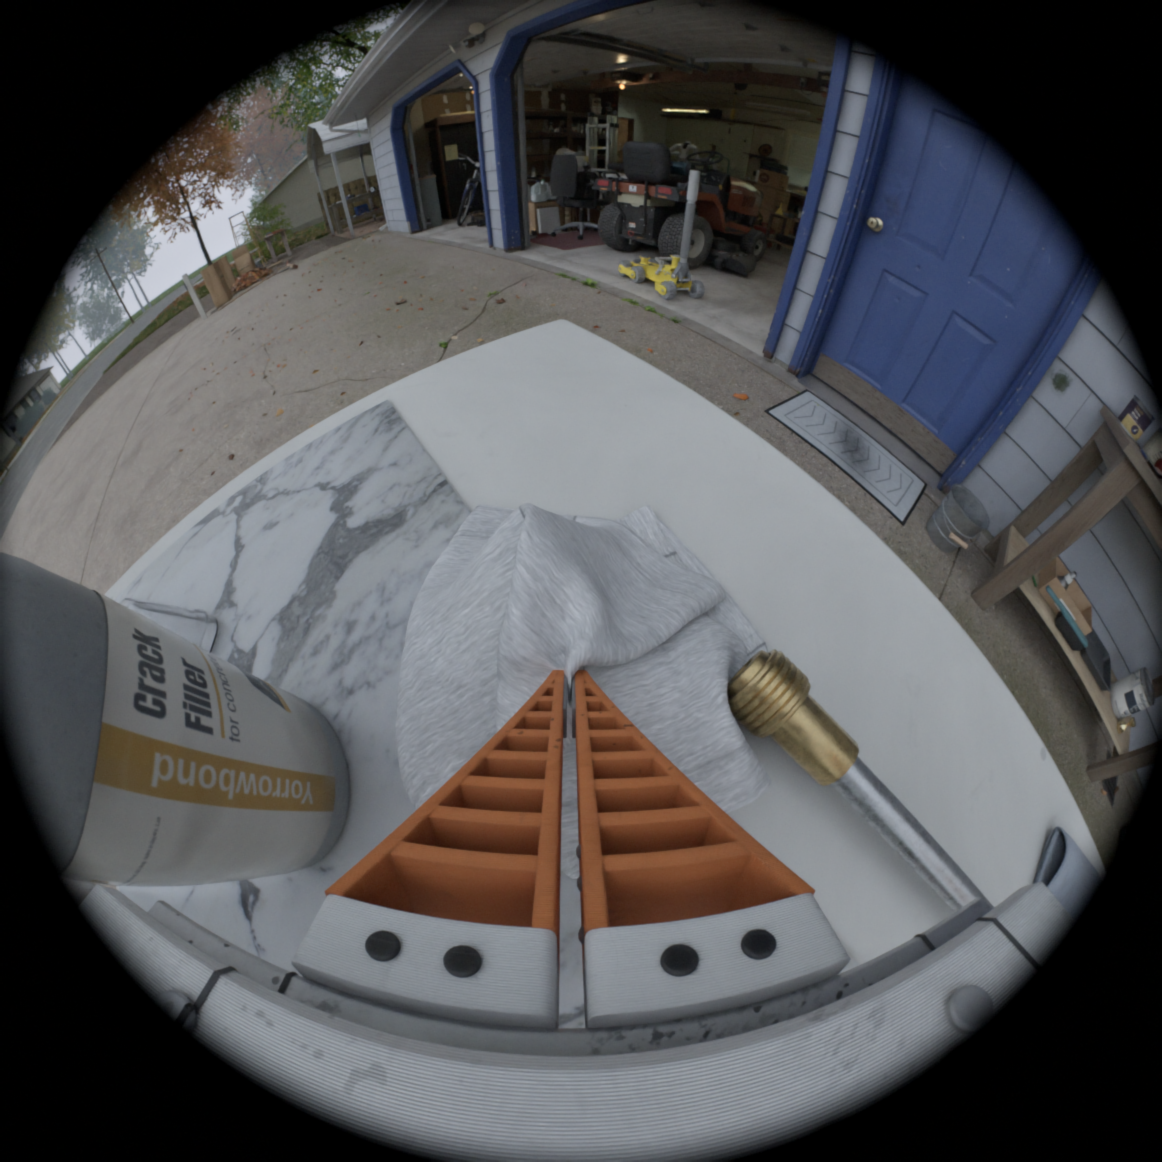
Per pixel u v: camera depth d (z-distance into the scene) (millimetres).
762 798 146
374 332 1977
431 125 3279
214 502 242
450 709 145
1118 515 515
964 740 147
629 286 2256
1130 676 462
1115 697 513
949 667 172
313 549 211
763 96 2546
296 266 4046
